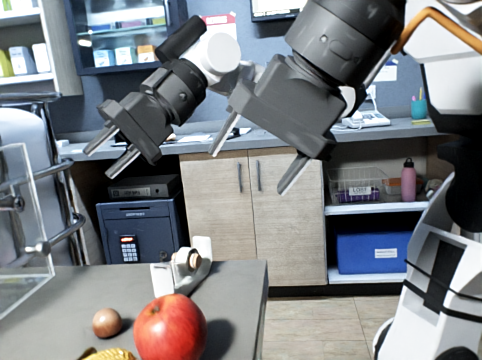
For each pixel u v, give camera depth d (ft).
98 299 1.624
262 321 1.473
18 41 7.822
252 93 1.226
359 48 1.088
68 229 4.148
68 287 1.755
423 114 6.836
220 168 6.397
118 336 1.357
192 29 2.107
